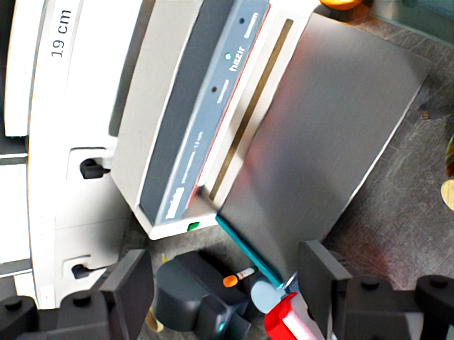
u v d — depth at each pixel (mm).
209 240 613
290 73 375
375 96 298
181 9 330
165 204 394
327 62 335
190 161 373
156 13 371
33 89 186
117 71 493
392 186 344
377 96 296
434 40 284
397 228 342
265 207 425
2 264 281
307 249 99
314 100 354
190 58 323
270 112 405
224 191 484
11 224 255
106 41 444
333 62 329
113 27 436
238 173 458
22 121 209
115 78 499
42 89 191
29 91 200
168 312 511
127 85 523
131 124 437
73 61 428
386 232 353
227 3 275
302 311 329
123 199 697
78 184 583
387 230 352
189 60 325
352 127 322
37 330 58
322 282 83
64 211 597
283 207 402
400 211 338
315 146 359
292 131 382
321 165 356
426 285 62
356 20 352
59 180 545
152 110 389
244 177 450
